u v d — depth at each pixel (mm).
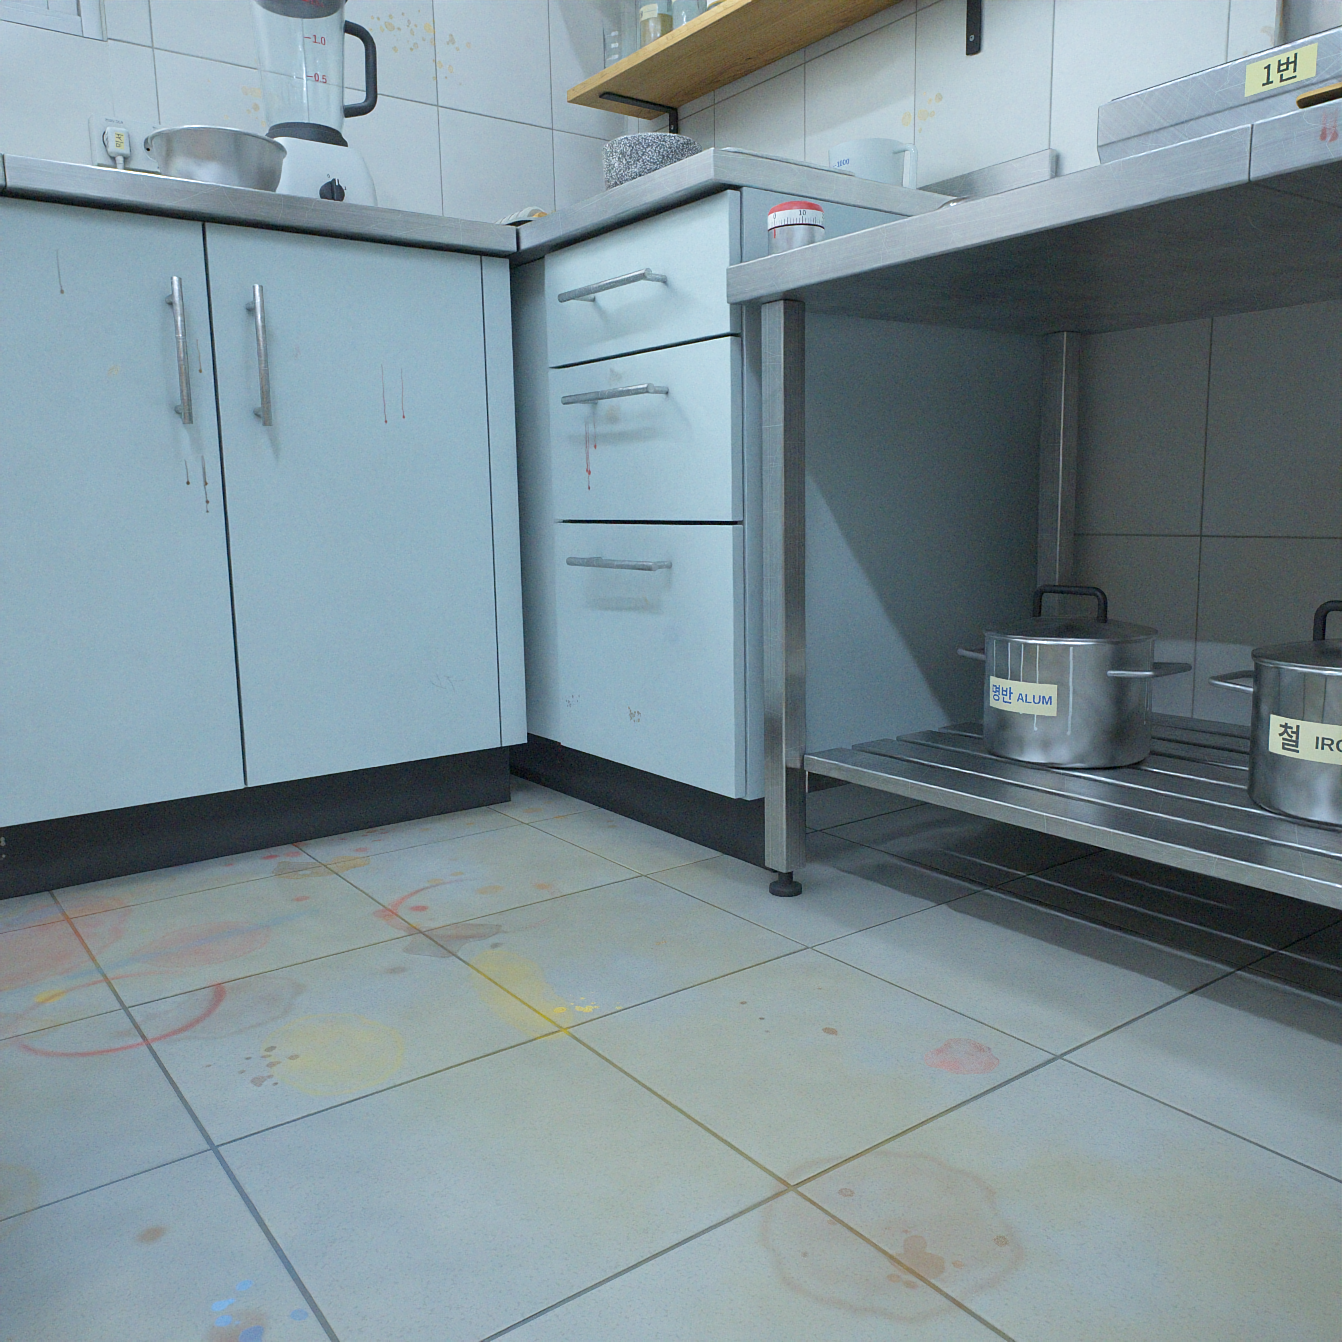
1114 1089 912
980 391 1579
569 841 1595
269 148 1496
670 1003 1078
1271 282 1223
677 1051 985
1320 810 1014
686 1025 1033
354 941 1246
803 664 1329
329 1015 1068
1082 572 1657
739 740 1390
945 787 1176
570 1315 671
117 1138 870
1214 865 949
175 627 1431
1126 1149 829
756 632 1385
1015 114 1672
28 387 1312
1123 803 1105
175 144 1451
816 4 1816
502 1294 690
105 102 1855
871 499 1476
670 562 1450
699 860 1502
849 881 1408
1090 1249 722
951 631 1596
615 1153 835
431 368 1594
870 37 1874
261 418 1466
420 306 1575
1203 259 1090
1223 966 1140
